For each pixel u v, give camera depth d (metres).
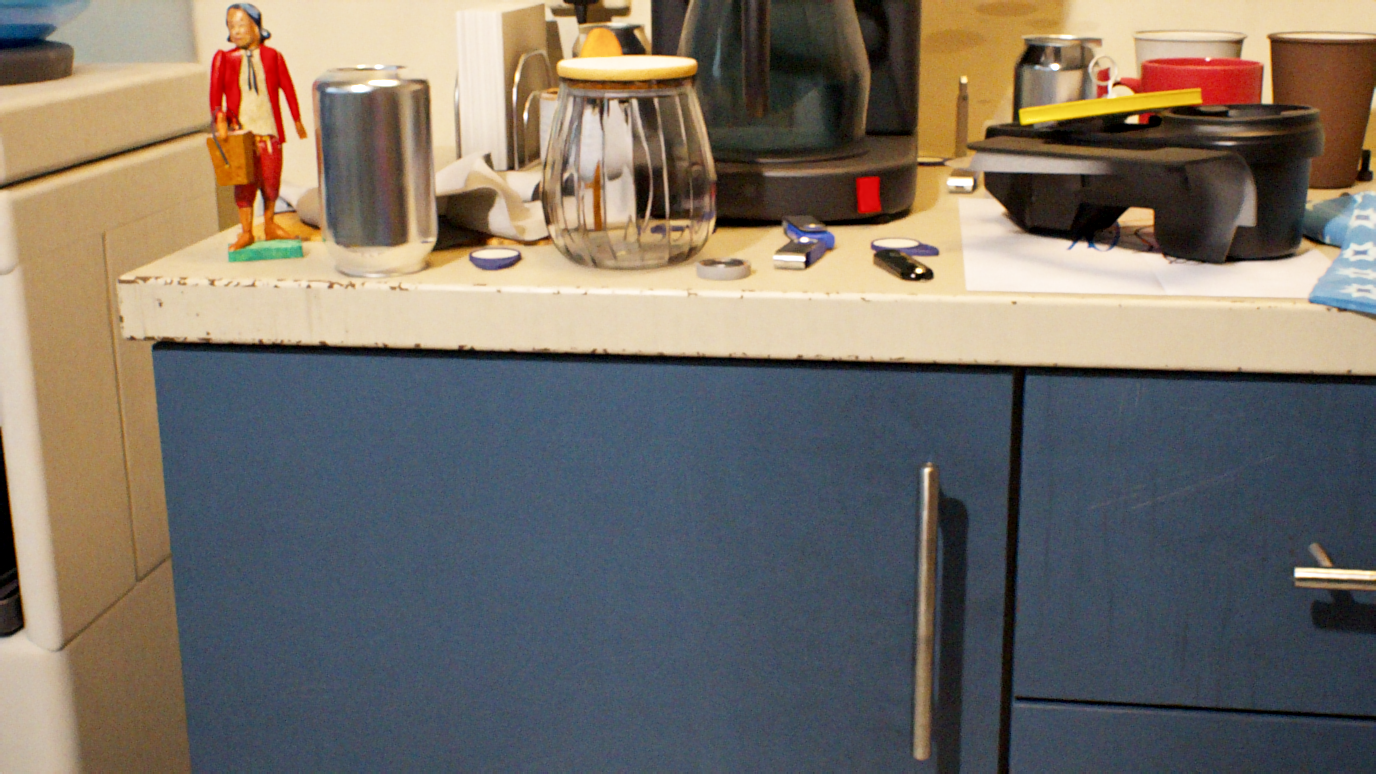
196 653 0.974
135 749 1.272
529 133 1.332
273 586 0.956
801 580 0.910
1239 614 0.881
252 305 0.903
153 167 1.278
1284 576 0.872
